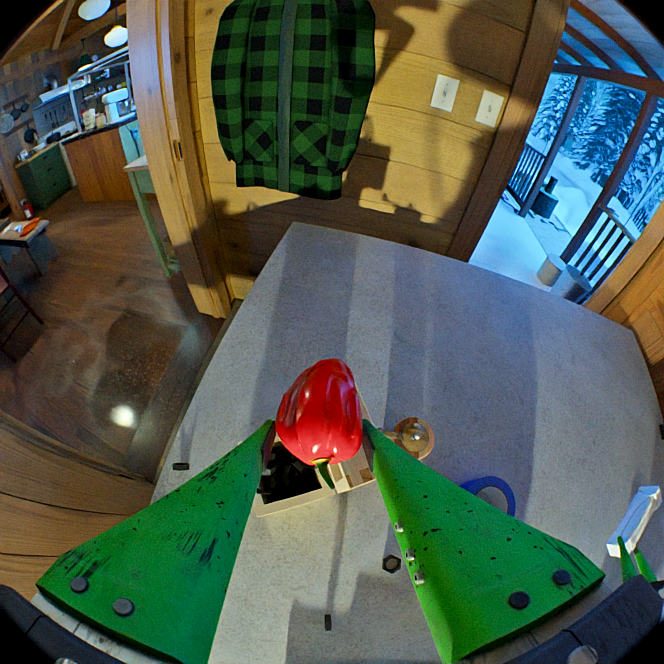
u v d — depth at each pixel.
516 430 0.476
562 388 0.548
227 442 0.420
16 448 0.264
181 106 0.605
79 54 1.484
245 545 0.322
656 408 0.518
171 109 0.586
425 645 0.224
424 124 0.676
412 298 0.670
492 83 0.502
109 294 1.486
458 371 0.554
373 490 0.398
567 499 0.376
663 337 0.609
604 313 1.028
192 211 0.920
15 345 1.102
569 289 1.621
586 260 2.498
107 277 1.579
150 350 1.287
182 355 1.298
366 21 0.382
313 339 0.567
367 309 0.632
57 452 0.429
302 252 0.735
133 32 0.330
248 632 0.227
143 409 1.092
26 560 0.157
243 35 0.429
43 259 1.497
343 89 0.539
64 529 0.319
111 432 0.986
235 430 0.435
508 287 0.757
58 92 1.507
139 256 1.735
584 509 0.355
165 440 1.027
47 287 1.459
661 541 0.225
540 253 2.420
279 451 0.349
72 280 1.530
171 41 0.398
